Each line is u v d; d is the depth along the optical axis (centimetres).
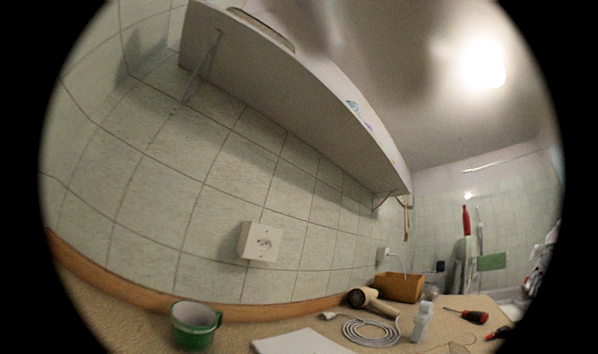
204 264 21.8
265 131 38.7
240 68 25.7
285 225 36.3
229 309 20.3
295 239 37.2
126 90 14.6
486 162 99.8
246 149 34.0
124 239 12.6
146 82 18.1
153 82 19.4
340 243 48.7
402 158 170.7
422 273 108.8
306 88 29.0
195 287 18.9
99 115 10.2
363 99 111.2
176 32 19.4
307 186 44.3
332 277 42.5
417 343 11.9
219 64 24.5
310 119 37.6
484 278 55.3
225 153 30.3
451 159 143.1
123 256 11.4
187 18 12.7
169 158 21.9
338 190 54.1
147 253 15.1
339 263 46.2
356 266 52.6
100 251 7.9
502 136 67.9
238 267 26.0
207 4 11.4
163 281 15.2
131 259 12.4
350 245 52.4
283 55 22.3
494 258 37.4
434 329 14.3
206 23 14.9
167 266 16.9
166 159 21.4
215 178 27.8
